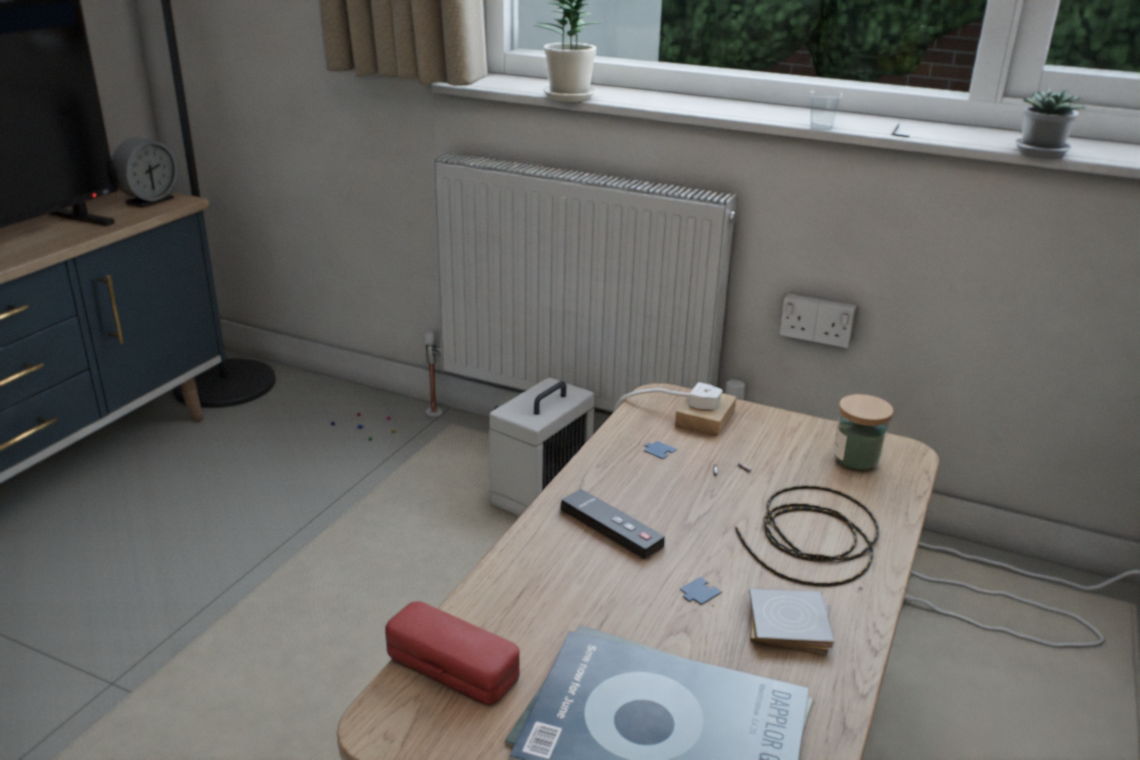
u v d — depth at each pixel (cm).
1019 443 204.4
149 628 186.5
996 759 162.1
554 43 213.9
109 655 180.0
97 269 210.8
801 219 204.6
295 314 277.7
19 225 213.8
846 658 122.3
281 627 186.4
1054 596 199.6
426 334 250.9
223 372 271.6
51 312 202.8
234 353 292.2
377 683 116.8
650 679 117.0
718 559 139.5
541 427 207.9
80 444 244.8
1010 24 188.1
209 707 168.3
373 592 196.0
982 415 205.3
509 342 237.9
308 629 186.1
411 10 210.5
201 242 237.0
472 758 107.3
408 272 254.3
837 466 162.3
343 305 268.6
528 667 119.7
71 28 204.1
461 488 229.7
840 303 207.6
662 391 176.8
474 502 224.7
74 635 184.4
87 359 213.9
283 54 243.0
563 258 221.8
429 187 240.8
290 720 166.2
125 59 257.4
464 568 203.4
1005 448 206.1
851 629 127.1
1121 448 196.0
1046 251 187.0
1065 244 185.1
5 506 220.6
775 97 212.4
